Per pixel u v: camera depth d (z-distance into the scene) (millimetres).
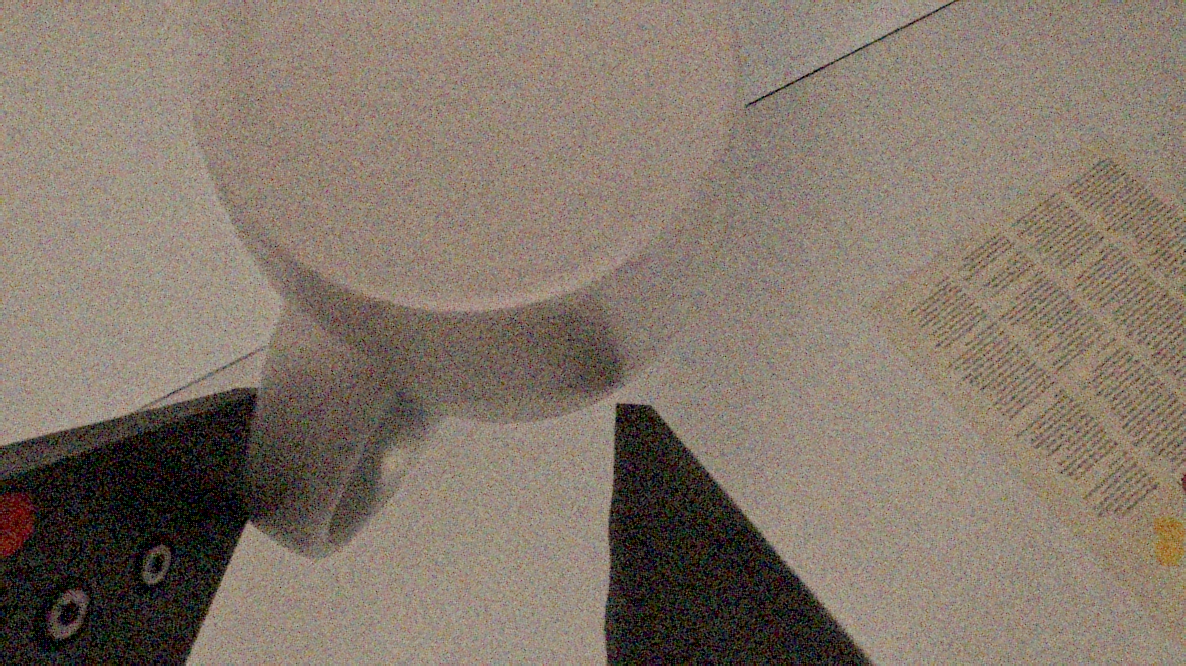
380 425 141
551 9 67
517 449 370
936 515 350
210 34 63
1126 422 362
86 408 361
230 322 360
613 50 67
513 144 66
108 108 226
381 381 82
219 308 346
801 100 443
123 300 306
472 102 66
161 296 316
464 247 65
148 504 91
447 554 352
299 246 62
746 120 440
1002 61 448
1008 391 371
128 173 251
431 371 77
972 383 373
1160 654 324
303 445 87
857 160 426
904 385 374
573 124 66
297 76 65
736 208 417
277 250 63
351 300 64
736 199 419
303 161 64
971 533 346
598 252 64
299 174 64
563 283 64
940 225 408
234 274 329
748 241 409
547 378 83
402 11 66
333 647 339
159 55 219
